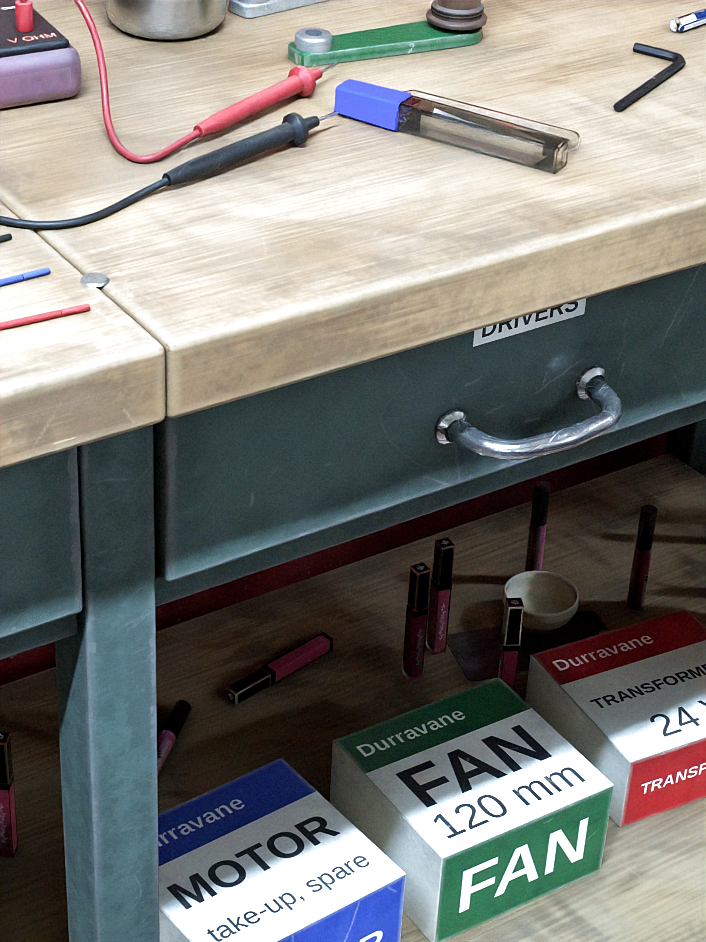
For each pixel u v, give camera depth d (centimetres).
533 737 157.2
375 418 103.8
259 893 138.8
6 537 93.9
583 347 110.2
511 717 159.1
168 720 168.5
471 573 190.8
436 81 115.0
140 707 105.1
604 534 197.3
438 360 104.3
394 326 95.1
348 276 94.2
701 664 169.1
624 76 117.0
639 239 101.8
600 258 100.8
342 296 92.6
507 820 149.1
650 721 162.6
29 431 85.9
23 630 97.3
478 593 188.1
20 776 164.0
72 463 94.0
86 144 105.5
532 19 124.3
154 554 100.4
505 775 153.3
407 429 105.5
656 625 173.5
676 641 171.7
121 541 98.7
